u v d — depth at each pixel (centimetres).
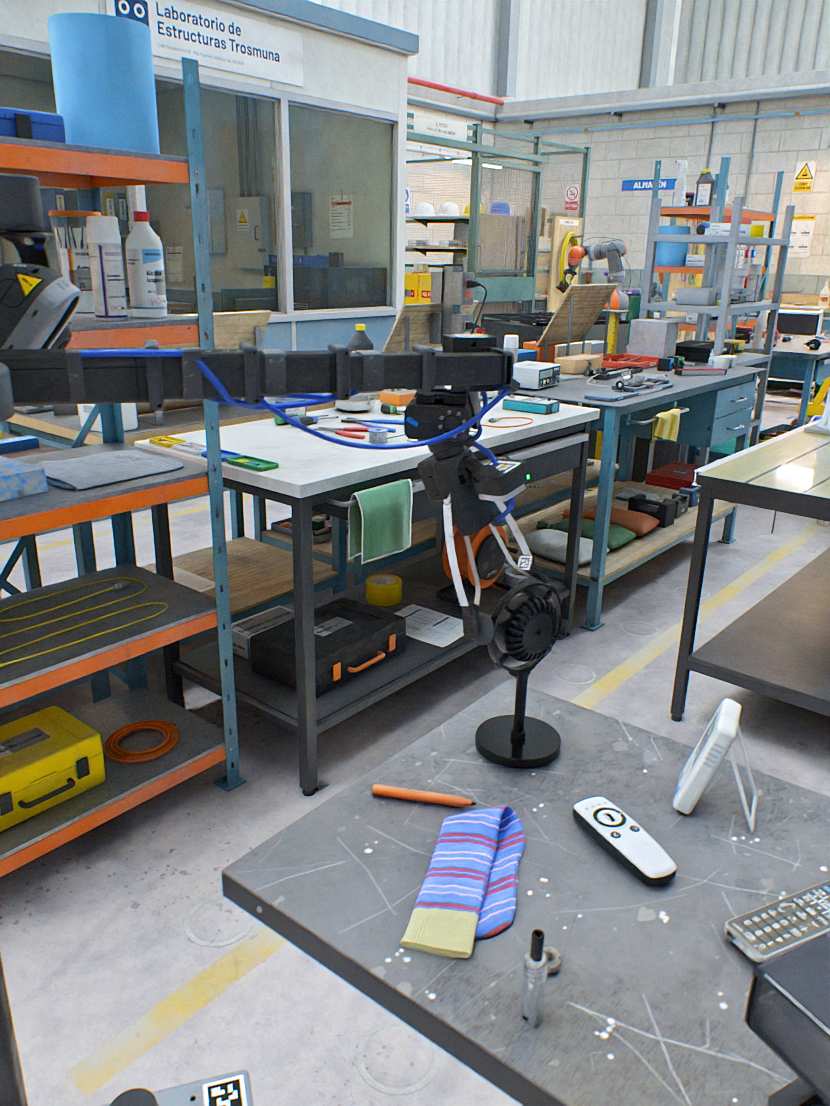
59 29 159.4
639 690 280.9
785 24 1290.5
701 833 97.1
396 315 578.5
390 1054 151.6
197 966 169.4
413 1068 149.1
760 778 107.7
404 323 320.1
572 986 76.4
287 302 502.7
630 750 113.1
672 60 1960.4
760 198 905.0
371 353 84.9
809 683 239.3
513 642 104.8
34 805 186.6
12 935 175.9
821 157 859.7
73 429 238.2
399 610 288.9
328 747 244.8
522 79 1112.5
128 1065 148.6
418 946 79.9
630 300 978.8
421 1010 74.3
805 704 234.4
